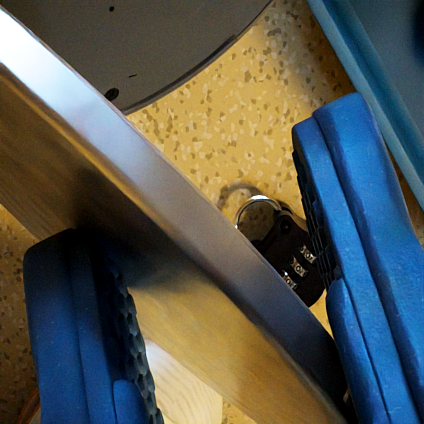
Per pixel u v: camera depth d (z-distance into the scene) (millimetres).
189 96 422
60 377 106
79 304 110
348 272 103
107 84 222
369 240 103
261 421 172
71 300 110
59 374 106
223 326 110
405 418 92
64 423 102
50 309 111
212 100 422
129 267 121
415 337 95
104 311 112
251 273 98
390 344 97
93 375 105
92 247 116
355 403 97
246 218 440
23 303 453
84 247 115
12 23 92
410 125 422
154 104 423
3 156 122
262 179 435
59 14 198
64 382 105
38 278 114
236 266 97
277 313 100
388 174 108
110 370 105
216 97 422
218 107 424
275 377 115
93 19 204
